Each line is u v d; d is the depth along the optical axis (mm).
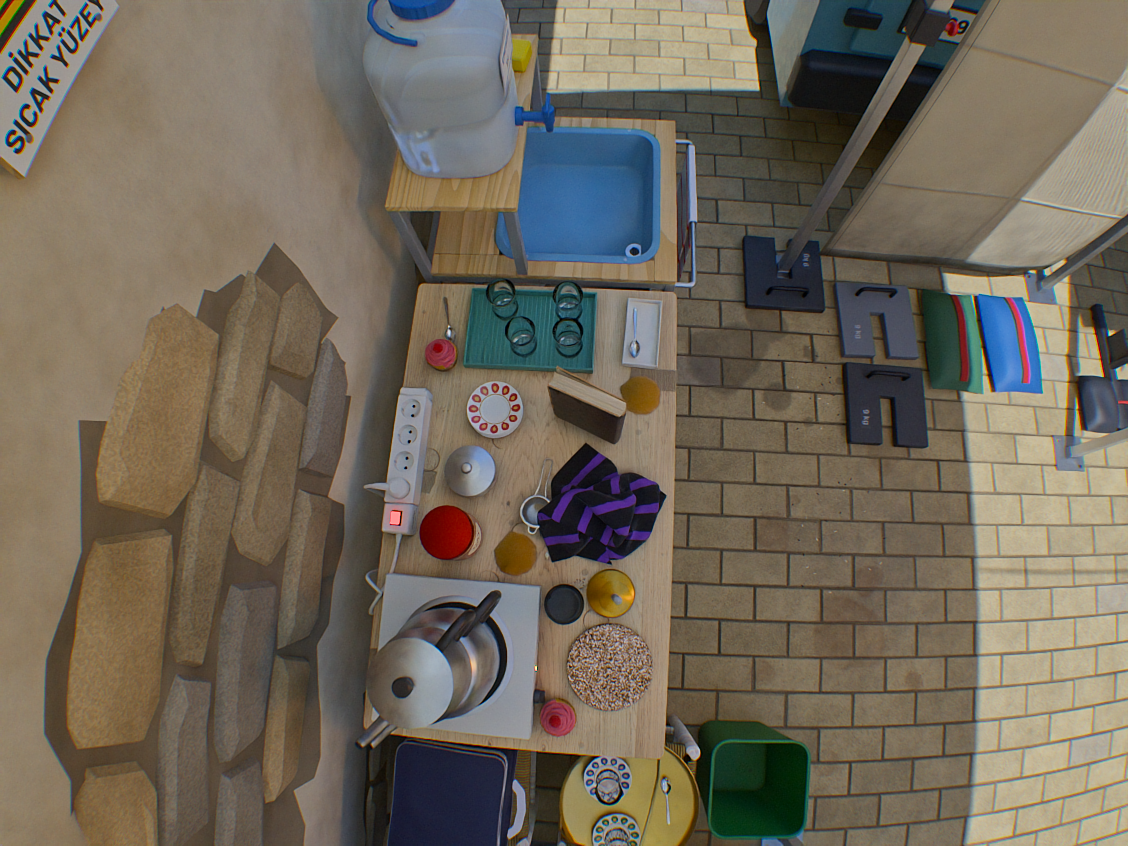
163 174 539
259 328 746
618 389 1125
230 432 705
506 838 1087
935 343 1706
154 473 563
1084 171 1192
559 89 2110
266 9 661
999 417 1691
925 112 1128
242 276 713
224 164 641
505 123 907
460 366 1153
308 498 926
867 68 1482
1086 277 1810
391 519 1029
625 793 1175
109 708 477
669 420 1104
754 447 1706
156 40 485
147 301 541
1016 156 1203
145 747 545
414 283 1406
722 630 1573
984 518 1611
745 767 1466
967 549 1590
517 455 1099
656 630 1003
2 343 365
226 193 654
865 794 1430
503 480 1088
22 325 385
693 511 1666
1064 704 1438
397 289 1283
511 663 941
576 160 1371
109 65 431
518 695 931
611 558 1034
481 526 1067
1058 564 1556
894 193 1415
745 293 1816
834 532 1628
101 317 479
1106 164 1144
